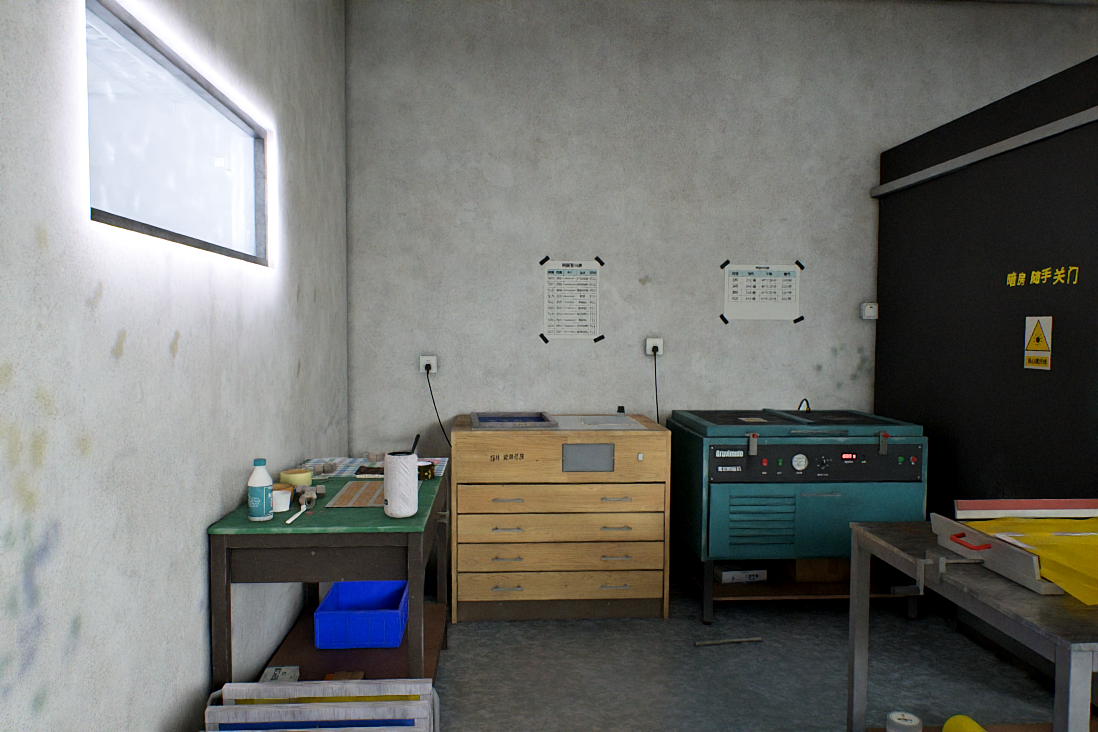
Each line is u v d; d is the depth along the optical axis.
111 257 1.673
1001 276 3.365
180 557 2.044
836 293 4.529
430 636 3.038
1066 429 2.981
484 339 4.413
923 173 3.952
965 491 3.620
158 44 1.966
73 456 1.524
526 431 3.696
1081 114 2.888
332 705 1.878
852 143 4.490
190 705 2.113
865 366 4.562
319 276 3.660
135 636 1.789
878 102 4.487
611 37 4.372
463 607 3.759
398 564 2.293
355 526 2.244
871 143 4.497
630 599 3.810
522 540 3.728
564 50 4.359
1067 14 4.532
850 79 4.470
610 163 4.407
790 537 3.689
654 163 4.423
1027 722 2.813
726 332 4.499
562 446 3.718
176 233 2.079
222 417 2.358
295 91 3.214
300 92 3.296
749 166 4.459
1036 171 3.149
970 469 3.582
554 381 4.450
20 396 1.353
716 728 2.759
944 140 3.859
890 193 4.372
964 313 3.630
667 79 4.404
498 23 4.329
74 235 1.526
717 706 2.920
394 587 3.273
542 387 4.447
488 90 4.344
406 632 3.076
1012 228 3.294
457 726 2.764
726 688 3.067
